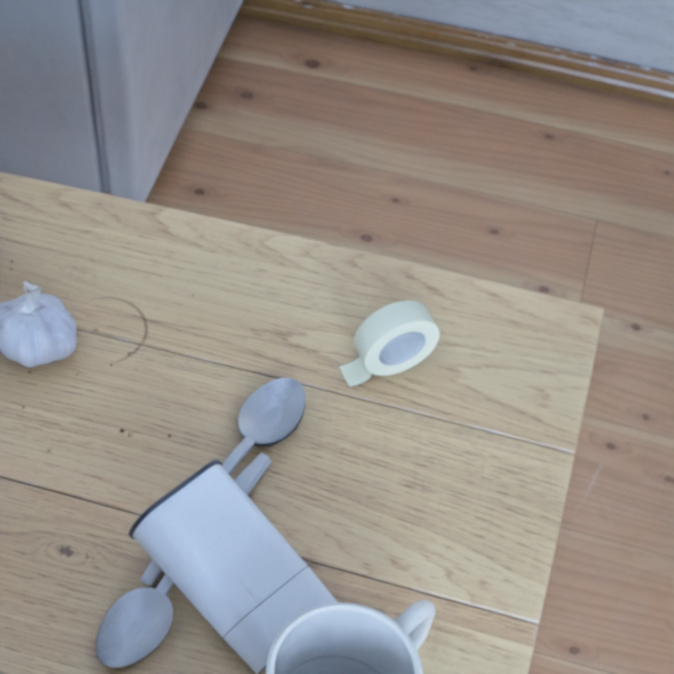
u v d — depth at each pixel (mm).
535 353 848
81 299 885
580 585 1577
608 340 1765
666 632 1540
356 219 1894
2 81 1701
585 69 2002
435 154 1958
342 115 2008
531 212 1891
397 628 647
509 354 848
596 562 1592
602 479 1652
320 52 2087
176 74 1832
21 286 893
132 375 850
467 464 806
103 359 858
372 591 764
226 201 1922
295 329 864
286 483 804
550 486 795
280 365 850
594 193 1907
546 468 802
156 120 1800
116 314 877
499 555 772
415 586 764
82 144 1763
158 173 1896
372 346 805
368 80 2048
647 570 1583
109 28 1557
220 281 888
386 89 2036
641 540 1605
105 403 840
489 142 1968
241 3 2091
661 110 1996
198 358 857
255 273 891
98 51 1597
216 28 1975
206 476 731
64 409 838
